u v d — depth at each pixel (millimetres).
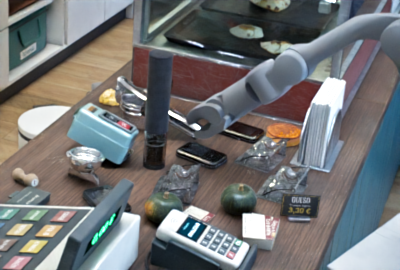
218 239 1652
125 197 1552
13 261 1494
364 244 1828
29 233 1587
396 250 1817
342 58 2174
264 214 1846
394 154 3444
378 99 2430
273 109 2266
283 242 1757
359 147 2159
